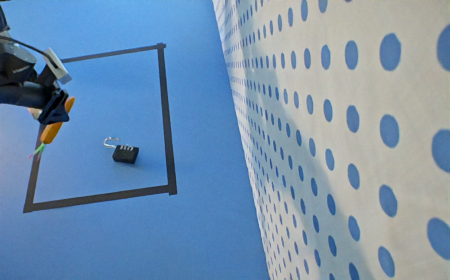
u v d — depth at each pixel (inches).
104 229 31.04
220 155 34.63
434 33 4.72
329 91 9.07
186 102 38.59
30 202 32.87
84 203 32.52
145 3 49.05
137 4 49.03
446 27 4.47
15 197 33.25
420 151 5.46
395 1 5.52
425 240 5.66
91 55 43.66
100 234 30.81
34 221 31.79
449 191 4.89
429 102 5.06
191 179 33.34
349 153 8.35
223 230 30.45
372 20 6.33
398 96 5.86
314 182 11.67
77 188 33.44
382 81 6.32
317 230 12.12
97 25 46.93
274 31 14.24
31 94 25.85
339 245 10.00
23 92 25.22
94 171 34.38
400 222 6.39
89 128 37.34
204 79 40.34
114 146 35.15
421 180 5.54
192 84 40.01
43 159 35.47
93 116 38.21
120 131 36.89
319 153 10.69
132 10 48.32
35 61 24.19
